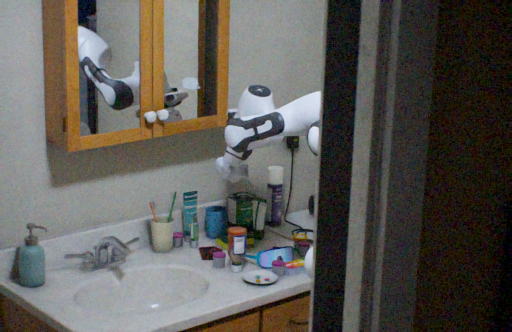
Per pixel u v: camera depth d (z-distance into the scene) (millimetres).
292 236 3557
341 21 1158
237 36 3447
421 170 1179
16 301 2979
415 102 1146
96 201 3240
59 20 2892
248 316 3009
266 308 3055
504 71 1262
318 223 1243
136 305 3189
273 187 3598
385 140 1144
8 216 3051
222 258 3199
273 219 3631
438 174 1227
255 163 3637
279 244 3421
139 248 3348
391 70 1120
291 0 3563
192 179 3470
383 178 1156
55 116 2999
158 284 3217
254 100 2979
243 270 3193
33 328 2951
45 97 3026
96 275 3121
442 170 1230
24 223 3091
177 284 3214
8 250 3053
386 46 1115
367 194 1157
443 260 1275
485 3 1207
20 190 3056
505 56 1256
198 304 2938
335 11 1162
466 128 1241
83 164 3176
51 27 2932
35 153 3058
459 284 1309
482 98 1247
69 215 3188
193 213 3391
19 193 3056
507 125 1293
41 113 3039
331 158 1207
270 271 3192
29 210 3092
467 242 1298
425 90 1151
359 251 1182
